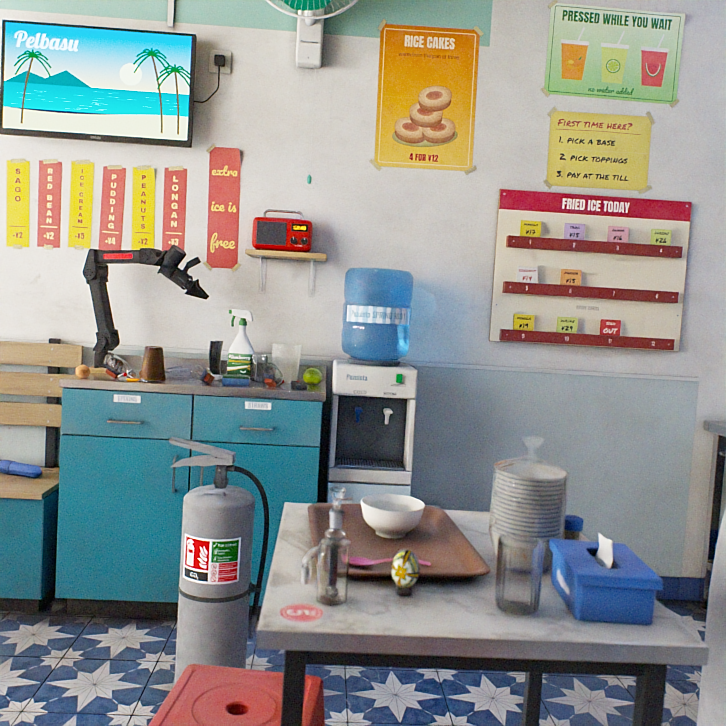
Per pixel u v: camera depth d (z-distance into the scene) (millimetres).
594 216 2910
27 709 1970
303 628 929
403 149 2870
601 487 2995
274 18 2817
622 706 2168
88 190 2828
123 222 2843
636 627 993
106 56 2720
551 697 2196
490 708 2114
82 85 2723
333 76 2842
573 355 2957
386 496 1389
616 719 2095
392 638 927
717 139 2924
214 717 1219
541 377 2954
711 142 2924
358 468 2624
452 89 2864
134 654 2307
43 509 2512
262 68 2828
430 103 2864
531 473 1255
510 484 1162
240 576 2003
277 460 2500
